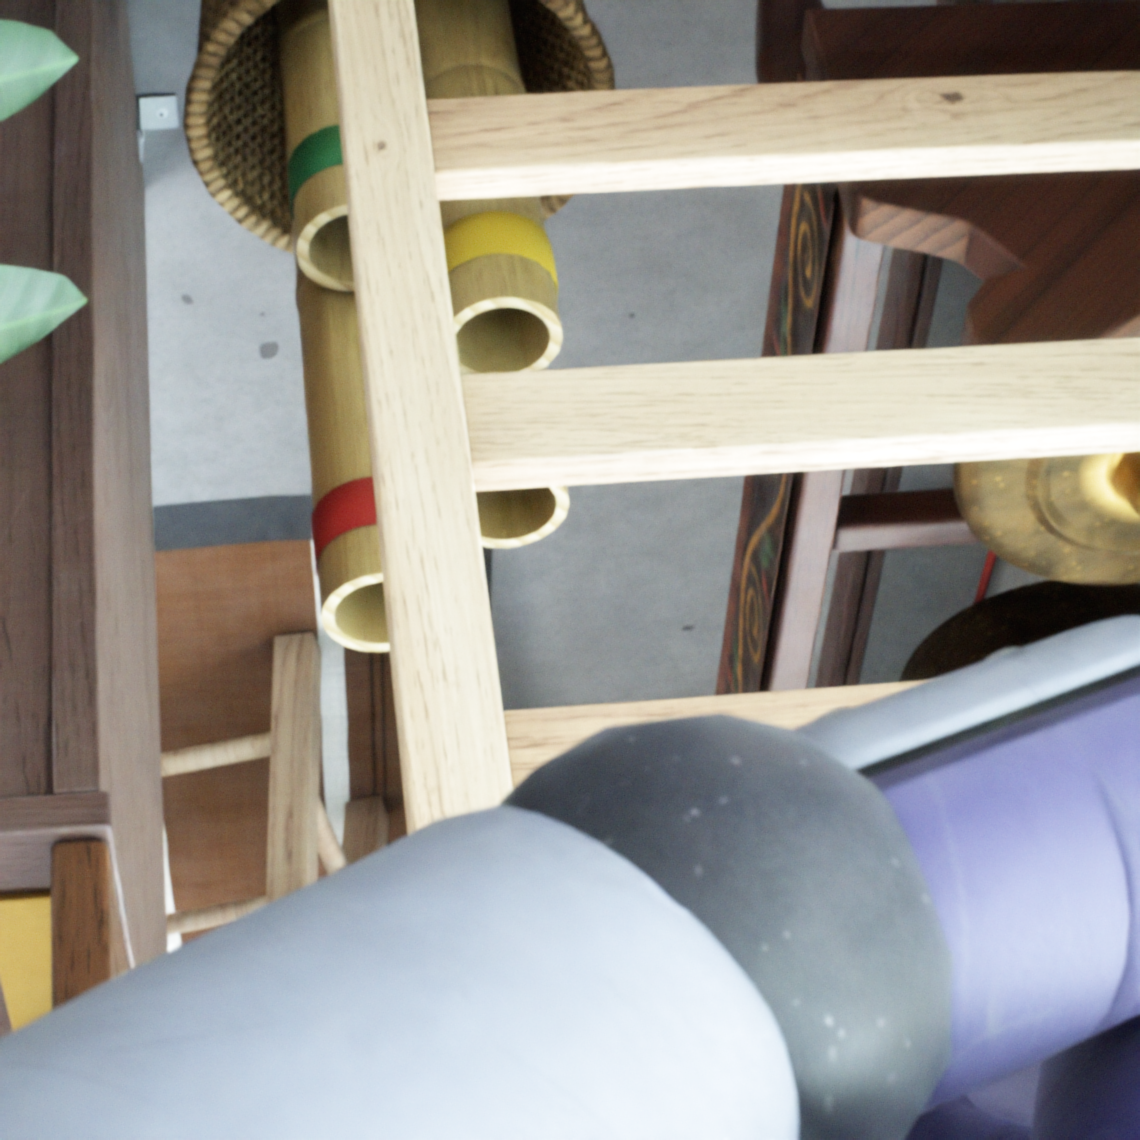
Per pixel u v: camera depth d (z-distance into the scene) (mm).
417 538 968
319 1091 104
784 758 126
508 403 1022
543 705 2365
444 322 1034
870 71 1264
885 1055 122
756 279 1991
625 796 123
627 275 1973
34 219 1240
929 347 2069
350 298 1411
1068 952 130
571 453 1007
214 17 1460
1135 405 1034
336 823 2458
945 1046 126
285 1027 107
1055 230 1202
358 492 1329
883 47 1275
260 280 1934
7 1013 1128
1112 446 1037
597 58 1474
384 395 1009
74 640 1086
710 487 2167
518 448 1008
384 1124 103
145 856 1327
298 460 2085
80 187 1248
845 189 1231
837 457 1023
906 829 127
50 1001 1116
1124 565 1375
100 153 1326
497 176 1104
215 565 2160
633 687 2360
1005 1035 129
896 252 1784
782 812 123
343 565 1308
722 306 2009
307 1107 103
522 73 1611
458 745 913
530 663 2317
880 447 1022
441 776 905
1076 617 1455
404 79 1120
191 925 2385
